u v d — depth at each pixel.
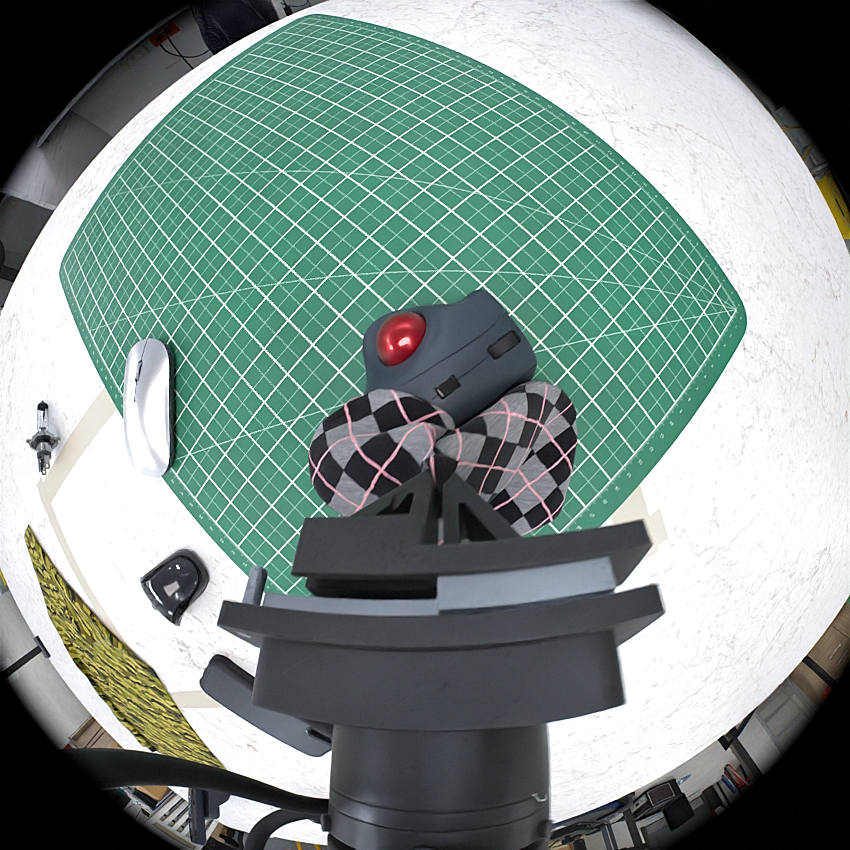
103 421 0.229
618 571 0.076
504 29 0.169
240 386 0.216
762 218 0.178
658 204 0.187
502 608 0.067
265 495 0.224
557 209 0.194
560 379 0.207
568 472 0.208
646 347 0.201
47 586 0.269
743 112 0.151
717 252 0.190
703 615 0.224
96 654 0.274
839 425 0.193
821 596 0.217
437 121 0.189
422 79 0.183
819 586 0.216
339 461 0.152
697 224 0.188
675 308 0.197
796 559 0.214
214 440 0.221
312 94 0.187
